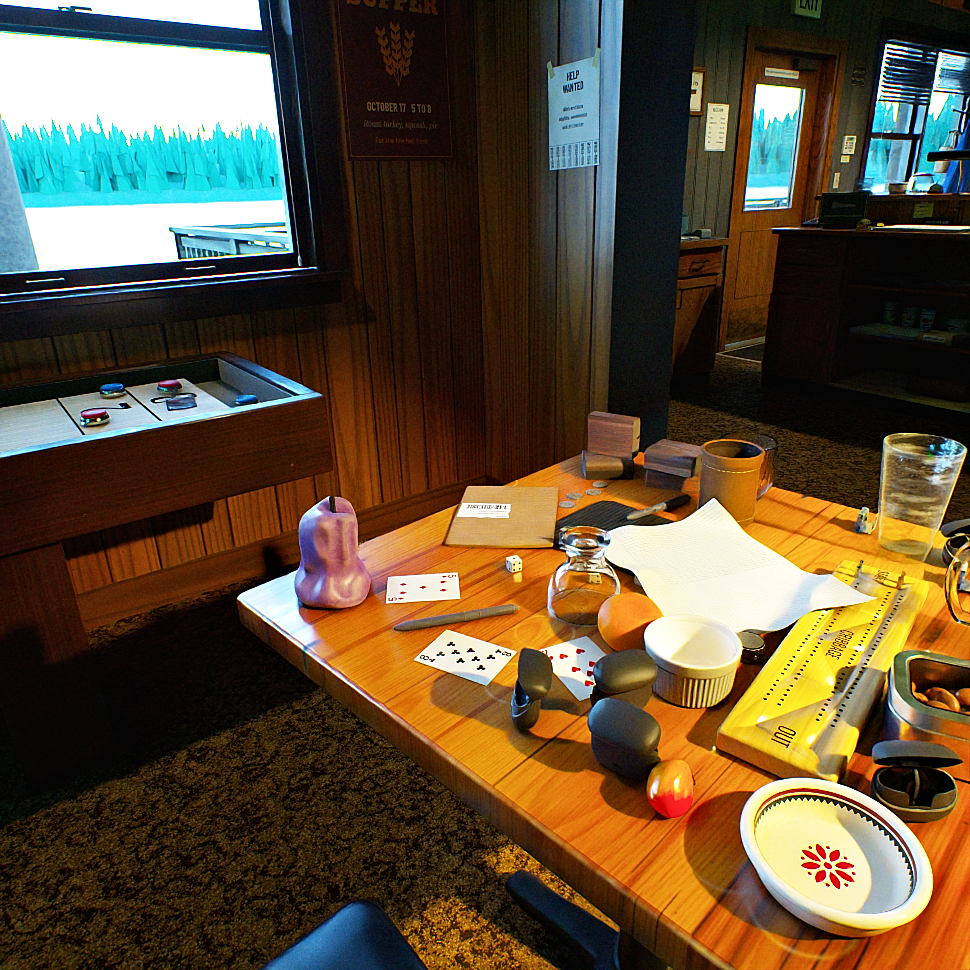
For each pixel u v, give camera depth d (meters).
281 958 0.751
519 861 1.393
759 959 0.452
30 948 1.256
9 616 1.443
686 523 1.022
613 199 2.081
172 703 1.855
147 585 2.252
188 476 1.497
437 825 1.477
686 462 1.105
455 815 1.499
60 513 1.371
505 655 0.751
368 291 2.424
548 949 1.230
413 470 2.746
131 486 1.435
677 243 2.281
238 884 1.362
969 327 4.015
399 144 2.339
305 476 1.658
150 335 2.059
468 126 2.471
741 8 4.644
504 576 0.906
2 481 1.299
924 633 0.770
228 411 1.525
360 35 2.168
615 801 0.570
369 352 2.496
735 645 0.681
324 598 0.830
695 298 4.332
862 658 0.697
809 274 4.130
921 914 0.476
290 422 1.598
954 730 0.567
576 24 2.035
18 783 1.613
